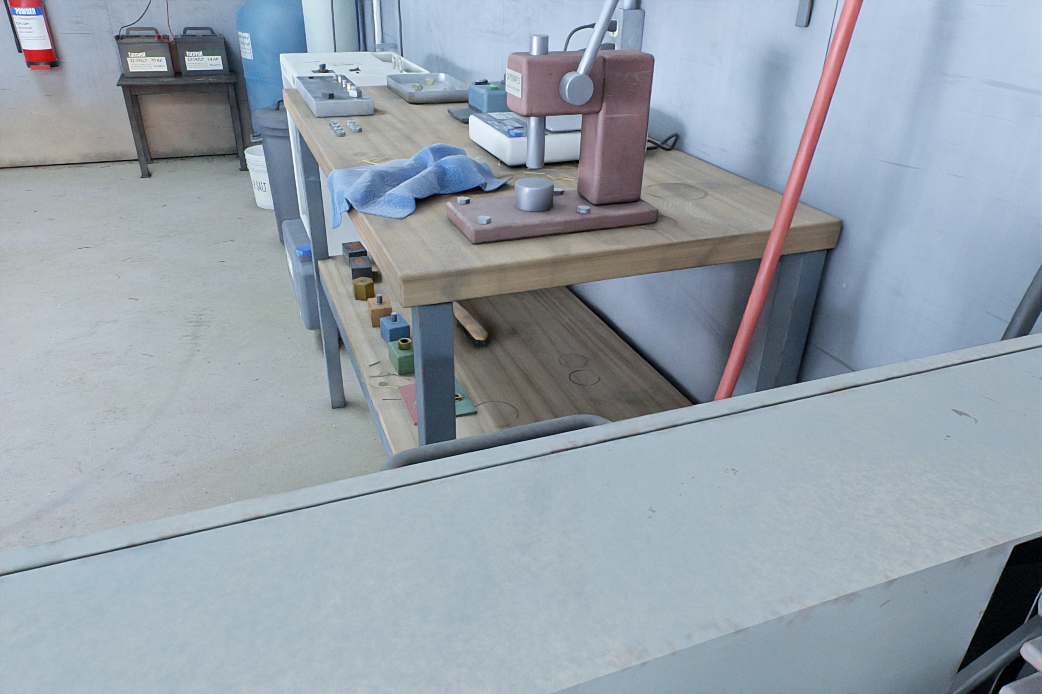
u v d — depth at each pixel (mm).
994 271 801
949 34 807
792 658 226
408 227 917
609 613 212
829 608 220
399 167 1056
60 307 2702
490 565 227
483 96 1448
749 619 211
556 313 1684
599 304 1713
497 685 190
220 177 4225
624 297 1593
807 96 1011
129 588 216
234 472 1887
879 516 251
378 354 1497
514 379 1422
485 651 199
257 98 4152
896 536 243
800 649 225
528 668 195
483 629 206
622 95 877
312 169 1824
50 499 1783
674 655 202
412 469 268
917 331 905
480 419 1299
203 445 1985
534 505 252
